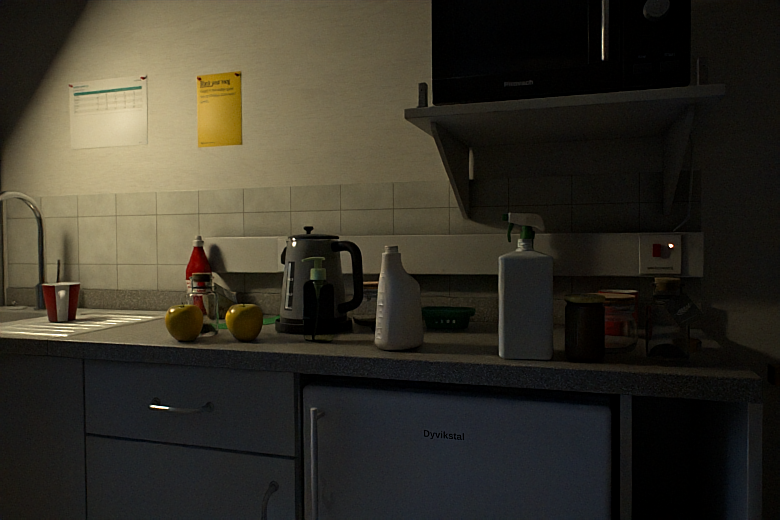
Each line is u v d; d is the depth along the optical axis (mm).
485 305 1518
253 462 1184
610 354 1083
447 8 1172
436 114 1141
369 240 1570
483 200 1521
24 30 1977
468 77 1163
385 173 1606
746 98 1341
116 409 1284
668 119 1190
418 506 1073
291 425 1156
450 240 1504
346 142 1638
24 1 1973
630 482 987
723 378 905
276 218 1703
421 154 1574
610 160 1432
